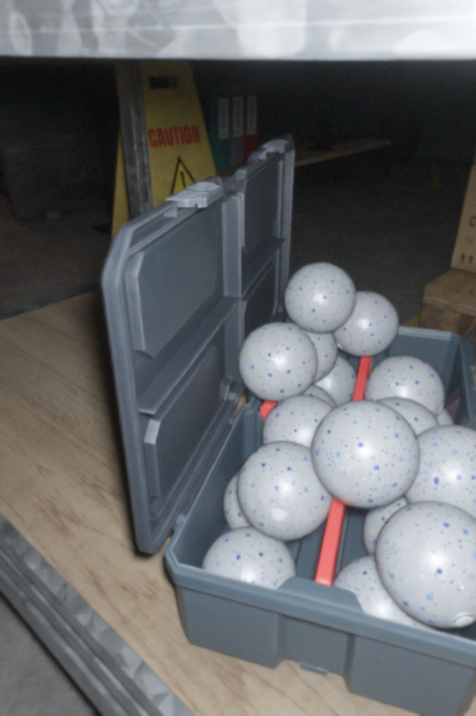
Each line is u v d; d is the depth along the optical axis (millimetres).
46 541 464
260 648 352
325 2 105
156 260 294
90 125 2369
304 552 441
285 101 3377
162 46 137
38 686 615
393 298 1581
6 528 476
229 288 440
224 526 462
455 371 580
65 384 684
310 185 2958
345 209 2496
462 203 2578
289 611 311
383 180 3062
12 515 490
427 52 97
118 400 272
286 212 588
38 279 1720
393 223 2284
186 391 370
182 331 365
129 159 984
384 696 338
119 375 263
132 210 1035
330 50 108
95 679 433
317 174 3228
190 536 371
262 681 361
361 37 103
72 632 429
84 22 154
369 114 3877
